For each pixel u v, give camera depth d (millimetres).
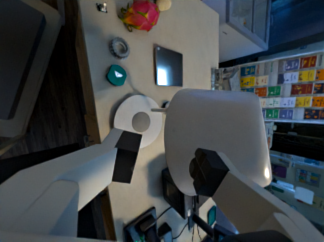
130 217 455
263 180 135
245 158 129
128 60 394
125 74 380
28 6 675
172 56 485
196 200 463
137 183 460
